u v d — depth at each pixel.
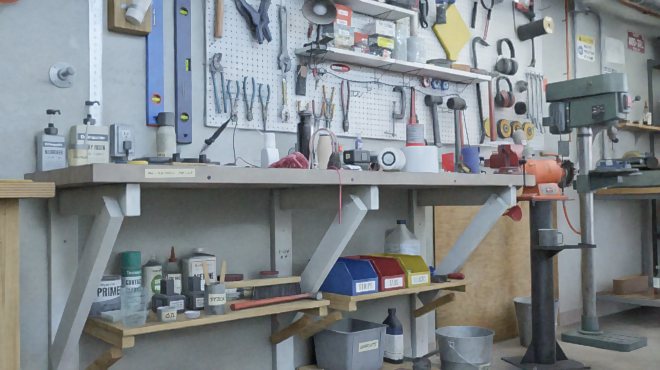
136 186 1.741
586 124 3.725
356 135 3.056
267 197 2.744
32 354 2.119
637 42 5.065
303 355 2.841
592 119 3.696
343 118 3.006
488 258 3.711
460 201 3.083
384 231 3.105
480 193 2.995
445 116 3.485
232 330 2.612
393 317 2.818
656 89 5.266
